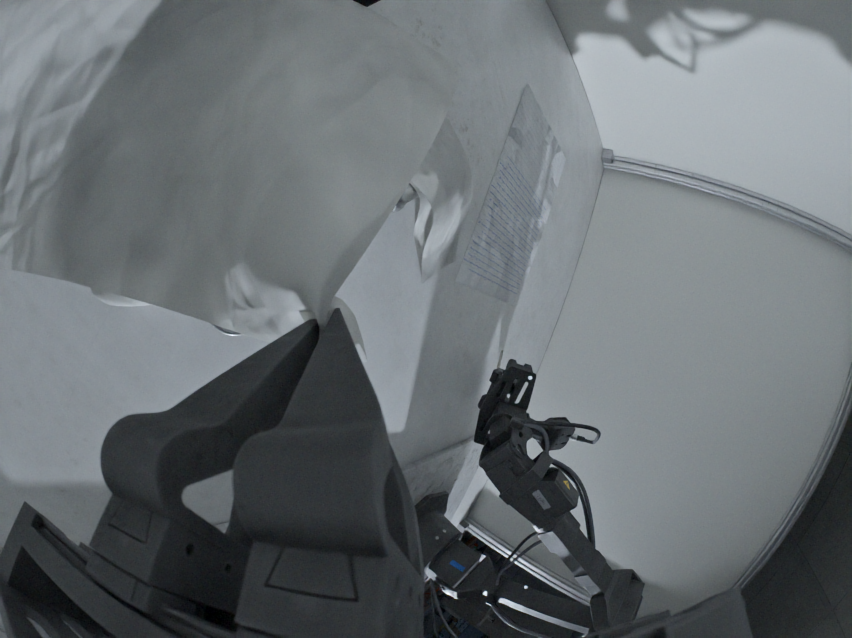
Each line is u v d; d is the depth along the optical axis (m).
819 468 0.307
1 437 0.064
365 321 0.291
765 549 0.350
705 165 0.508
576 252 0.737
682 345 0.599
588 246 0.757
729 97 0.294
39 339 0.089
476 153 0.324
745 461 0.460
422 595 0.051
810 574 0.421
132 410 0.147
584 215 0.701
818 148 0.223
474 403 0.558
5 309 0.067
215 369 0.192
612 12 0.275
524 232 0.474
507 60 0.301
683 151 0.513
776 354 0.447
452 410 0.499
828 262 0.354
